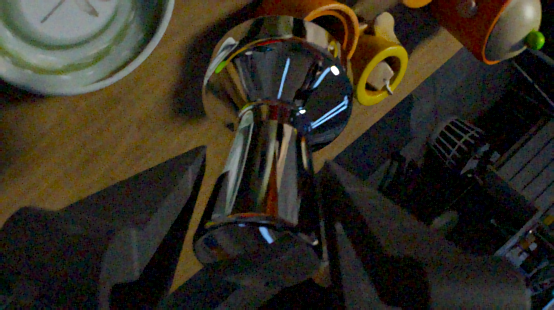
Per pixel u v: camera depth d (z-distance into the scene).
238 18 0.269
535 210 2.437
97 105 0.251
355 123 0.428
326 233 0.130
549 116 3.009
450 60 2.370
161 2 0.210
